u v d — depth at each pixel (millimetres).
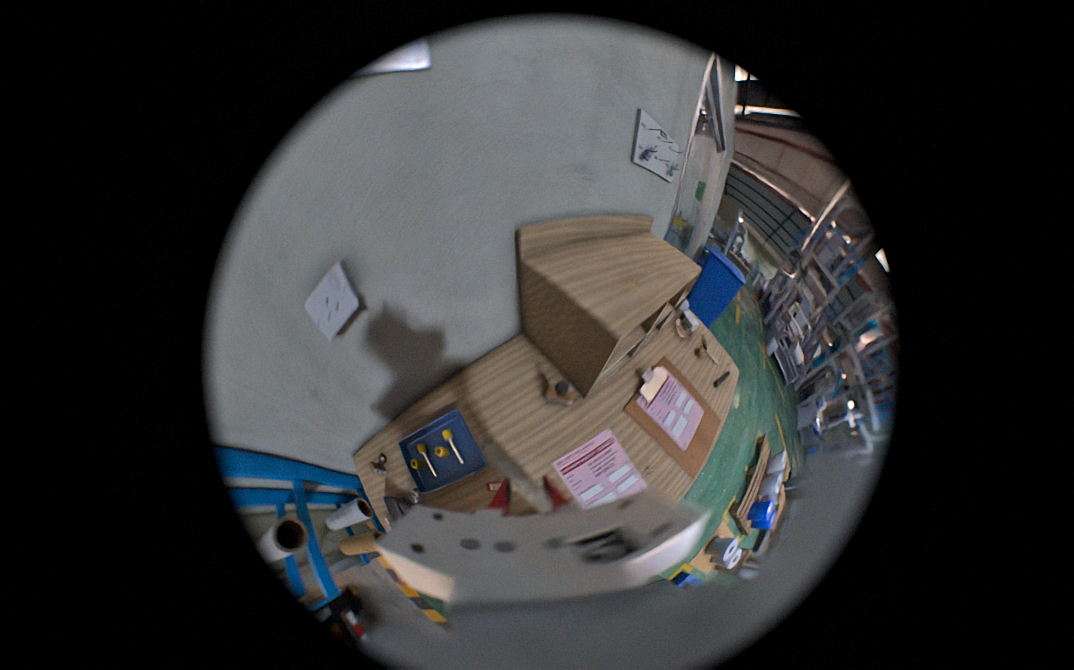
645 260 365
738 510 494
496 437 392
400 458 327
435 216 168
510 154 135
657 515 55
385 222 110
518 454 377
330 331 107
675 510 52
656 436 399
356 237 84
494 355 492
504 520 69
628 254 369
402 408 394
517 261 346
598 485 346
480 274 314
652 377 465
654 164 218
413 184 94
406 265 195
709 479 903
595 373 343
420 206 136
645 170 251
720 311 1313
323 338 111
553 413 427
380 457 279
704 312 1516
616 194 315
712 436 387
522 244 298
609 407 439
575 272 310
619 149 171
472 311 368
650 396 440
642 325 401
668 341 549
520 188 210
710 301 1374
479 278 319
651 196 365
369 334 210
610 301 278
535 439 396
